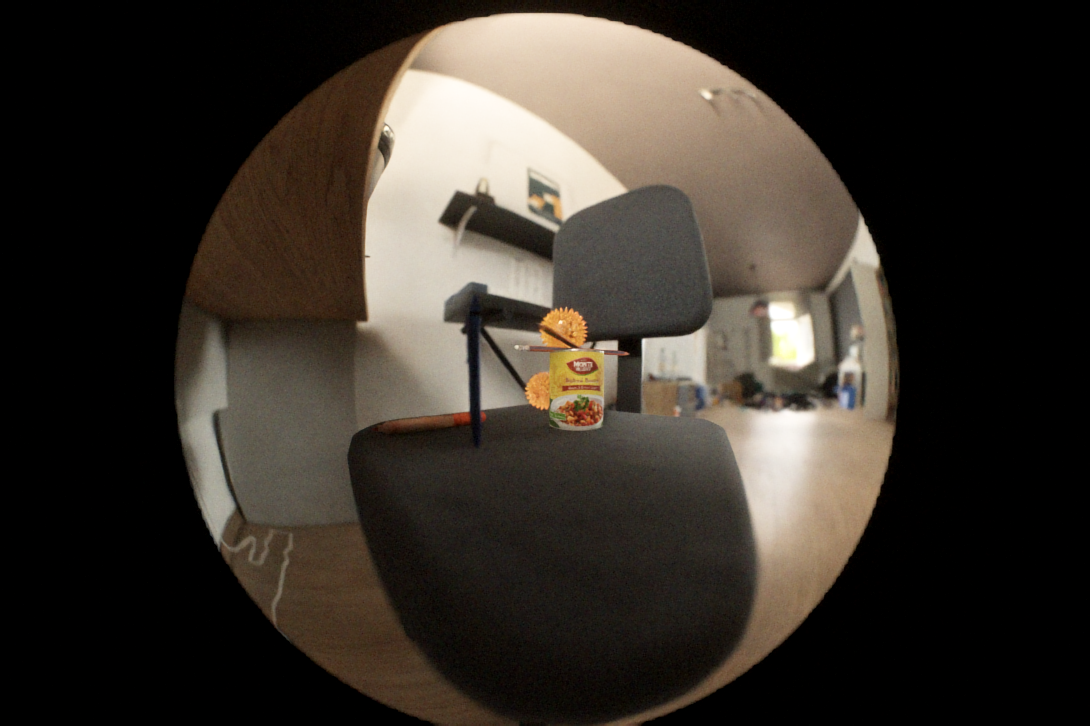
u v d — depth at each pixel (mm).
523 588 55
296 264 202
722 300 5048
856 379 1301
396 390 740
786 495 521
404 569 60
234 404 285
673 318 359
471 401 189
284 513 369
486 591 53
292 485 417
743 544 56
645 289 398
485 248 958
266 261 154
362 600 262
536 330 946
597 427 279
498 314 600
